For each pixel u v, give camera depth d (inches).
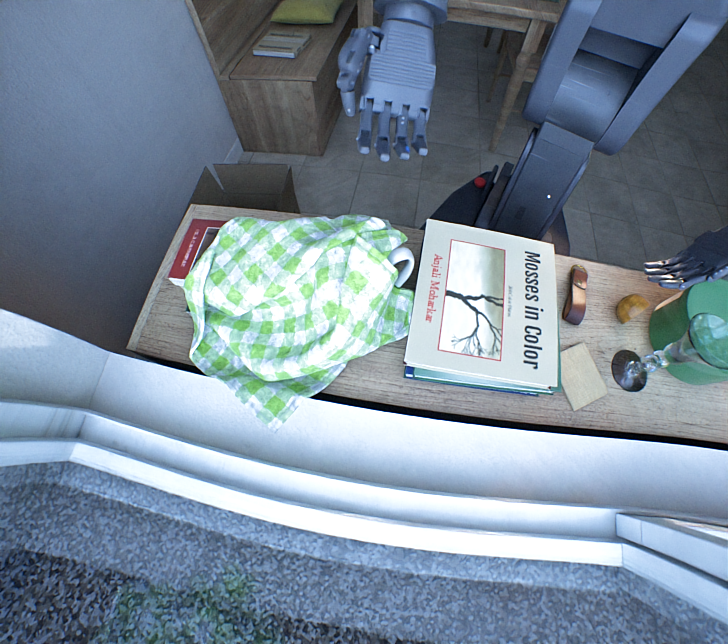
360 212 60.93
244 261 16.93
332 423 16.70
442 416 23.56
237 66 52.00
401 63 12.29
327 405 17.05
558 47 17.22
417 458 16.08
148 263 46.53
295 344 17.35
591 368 18.88
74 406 15.52
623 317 19.39
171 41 40.51
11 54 24.91
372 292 15.59
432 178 64.67
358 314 15.59
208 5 43.65
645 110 17.60
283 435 16.40
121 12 32.99
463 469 15.87
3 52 24.45
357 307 15.40
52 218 30.10
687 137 75.10
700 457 15.85
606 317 20.51
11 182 26.14
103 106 33.17
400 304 19.61
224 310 17.73
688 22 14.01
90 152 32.85
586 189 65.33
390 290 17.35
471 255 18.58
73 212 32.30
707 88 84.83
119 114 35.43
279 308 18.02
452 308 17.29
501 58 65.12
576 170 23.59
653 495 15.11
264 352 17.50
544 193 26.45
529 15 40.64
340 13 60.59
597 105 19.09
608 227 61.43
